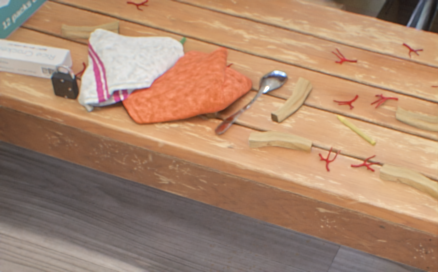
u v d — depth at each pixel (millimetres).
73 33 1897
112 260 2206
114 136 1782
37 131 1859
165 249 2223
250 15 1944
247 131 1756
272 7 1958
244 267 2191
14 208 2300
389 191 1668
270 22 1931
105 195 2321
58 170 2370
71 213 2289
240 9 1955
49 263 2203
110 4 1968
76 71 1853
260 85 1811
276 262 2198
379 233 1701
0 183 2347
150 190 2329
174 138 1747
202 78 1759
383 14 2434
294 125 1763
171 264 2198
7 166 2379
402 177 1667
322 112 1782
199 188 1798
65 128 1821
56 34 1919
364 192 1668
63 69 1830
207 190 1794
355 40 1897
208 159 1730
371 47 1884
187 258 2207
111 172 1863
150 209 2294
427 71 1842
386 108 1786
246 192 1757
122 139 1780
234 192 1769
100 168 1867
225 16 1942
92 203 2307
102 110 1791
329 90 1815
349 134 1749
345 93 1810
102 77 1781
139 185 2338
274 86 1809
